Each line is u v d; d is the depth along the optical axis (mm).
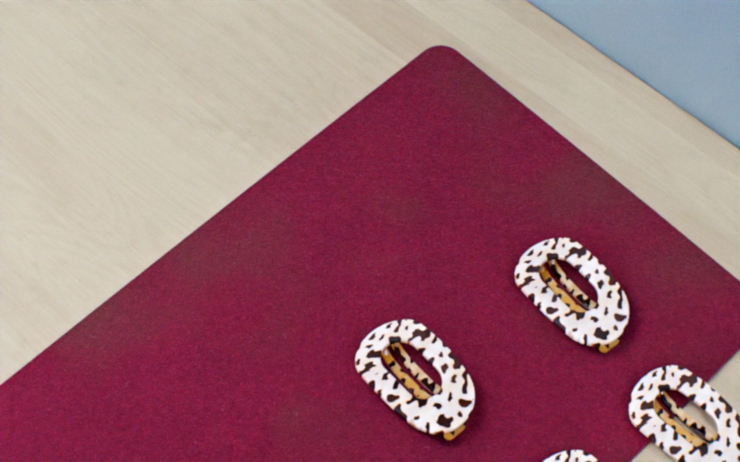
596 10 1296
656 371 1120
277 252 1198
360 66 1305
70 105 1281
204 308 1170
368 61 1308
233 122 1272
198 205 1226
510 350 1152
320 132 1261
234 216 1216
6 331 1162
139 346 1151
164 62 1306
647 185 1240
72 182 1238
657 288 1182
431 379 1134
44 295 1179
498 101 1280
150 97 1286
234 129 1268
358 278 1185
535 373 1141
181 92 1289
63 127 1268
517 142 1257
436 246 1202
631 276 1188
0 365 1145
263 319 1165
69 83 1294
